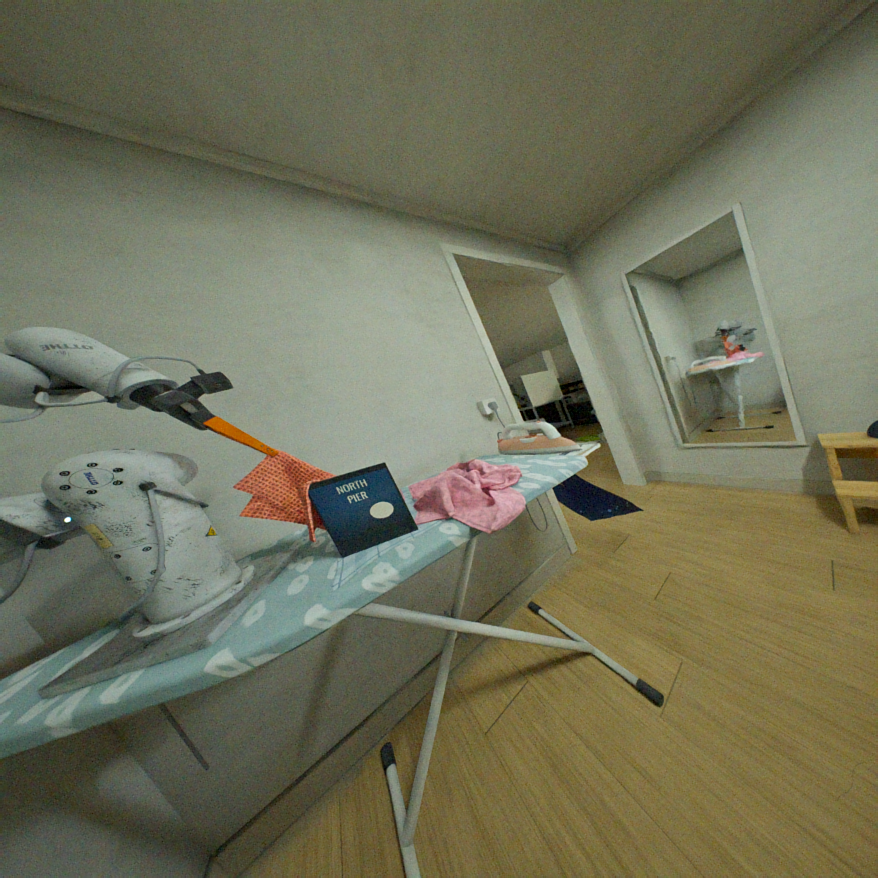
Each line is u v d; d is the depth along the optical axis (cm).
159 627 26.3
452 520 37.7
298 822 51.7
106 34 42.3
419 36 51.7
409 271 86.7
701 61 69.8
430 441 82.2
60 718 20.1
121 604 44.7
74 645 30.8
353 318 74.0
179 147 56.4
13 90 44.9
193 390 34.1
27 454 41.7
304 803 53.3
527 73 62.2
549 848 41.1
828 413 97.3
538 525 103.7
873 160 72.3
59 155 47.9
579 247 139.6
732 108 85.2
